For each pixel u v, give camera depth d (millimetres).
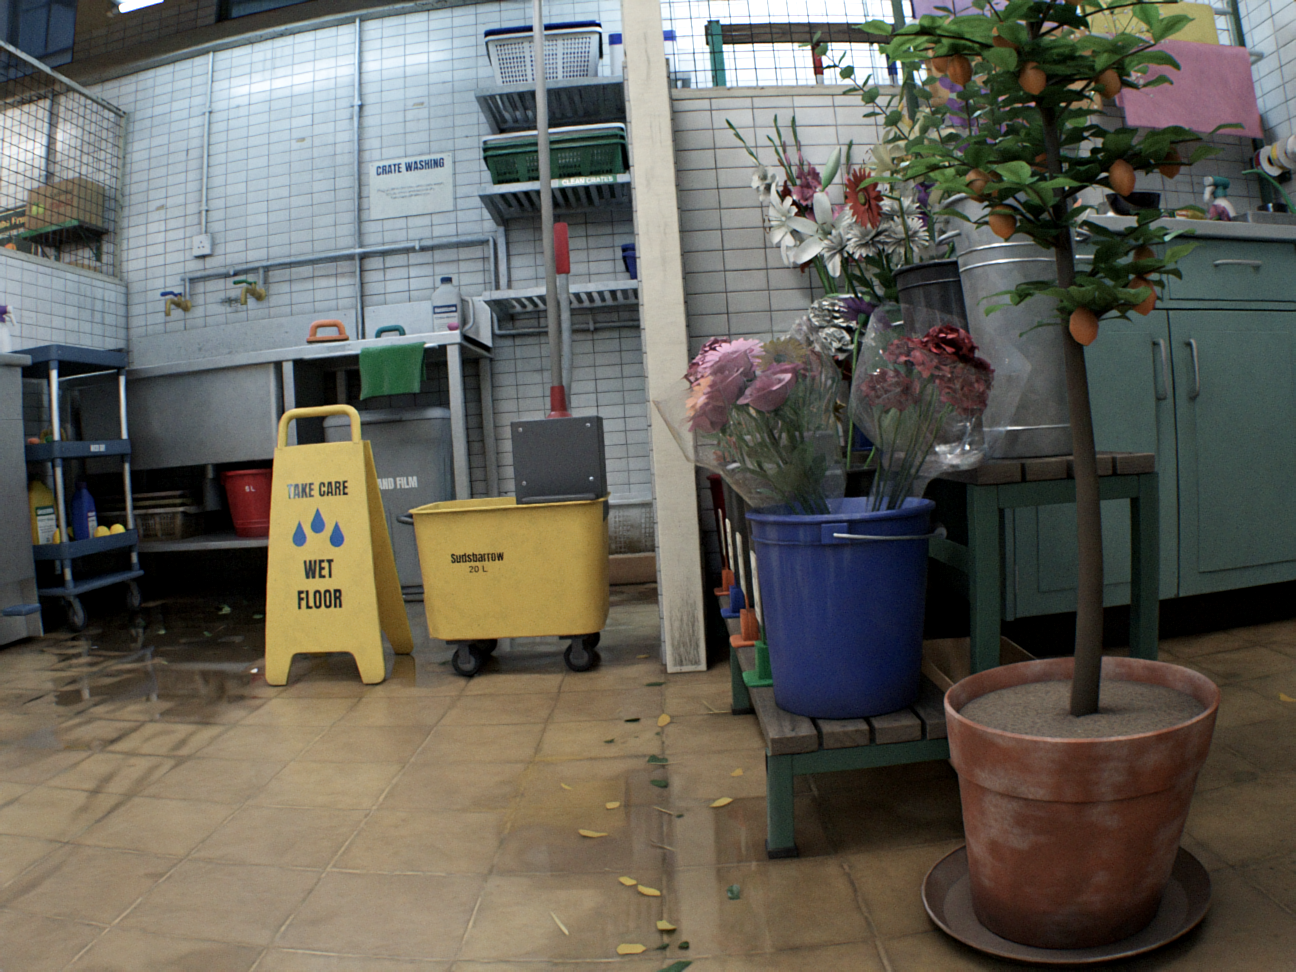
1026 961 694
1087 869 694
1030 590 1704
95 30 3546
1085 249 1667
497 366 3583
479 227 3558
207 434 3058
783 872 976
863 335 1468
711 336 2190
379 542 2140
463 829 1151
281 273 3585
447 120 3538
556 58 3180
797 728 1027
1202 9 2036
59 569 3018
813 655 1046
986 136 774
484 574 1930
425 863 1045
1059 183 659
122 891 913
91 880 931
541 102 2006
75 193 3348
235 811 1197
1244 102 1956
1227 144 2125
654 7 1839
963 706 879
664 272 1868
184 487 3639
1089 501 768
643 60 1846
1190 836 883
